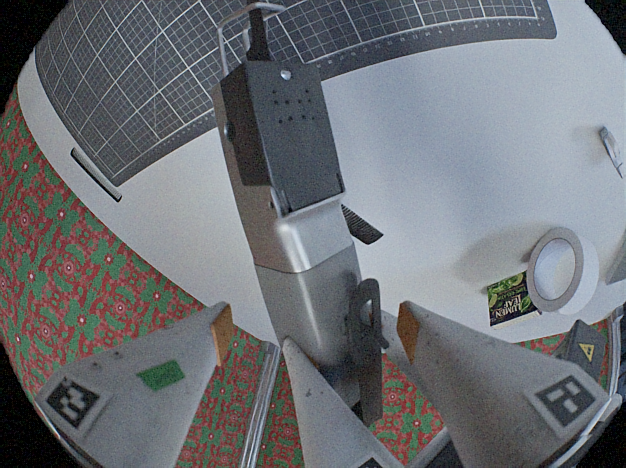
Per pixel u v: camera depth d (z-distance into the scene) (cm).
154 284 60.6
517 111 19.8
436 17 15.6
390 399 69.9
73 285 40.6
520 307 34.9
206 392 66.6
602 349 6.8
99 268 47.5
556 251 30.2
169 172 34.0
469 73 18.7
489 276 40.0
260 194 10.6
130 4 15.1
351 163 28.6
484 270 39.0
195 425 59.3
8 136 20.6
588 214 25.7
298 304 11.3
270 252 11.5
